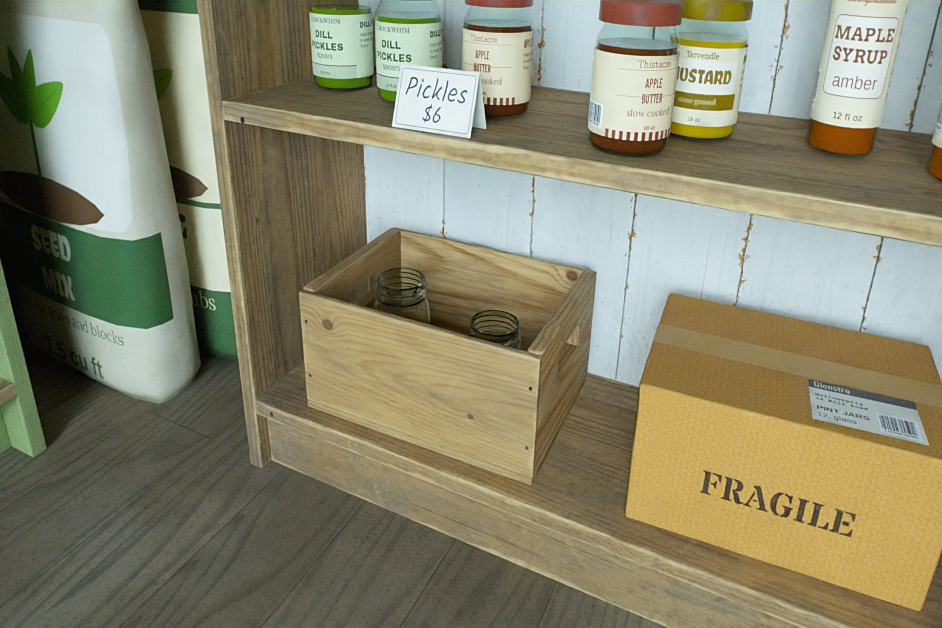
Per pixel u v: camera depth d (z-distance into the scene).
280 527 0.887
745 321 0.825
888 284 0.805
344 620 0.769
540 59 0.908
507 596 0.803
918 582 0.655
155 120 0.987
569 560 0.805
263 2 0.831
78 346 1.116
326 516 0.906
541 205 0.972
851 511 0.659
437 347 0.800
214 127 0.814
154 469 0.974
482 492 0.805
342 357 0.871
